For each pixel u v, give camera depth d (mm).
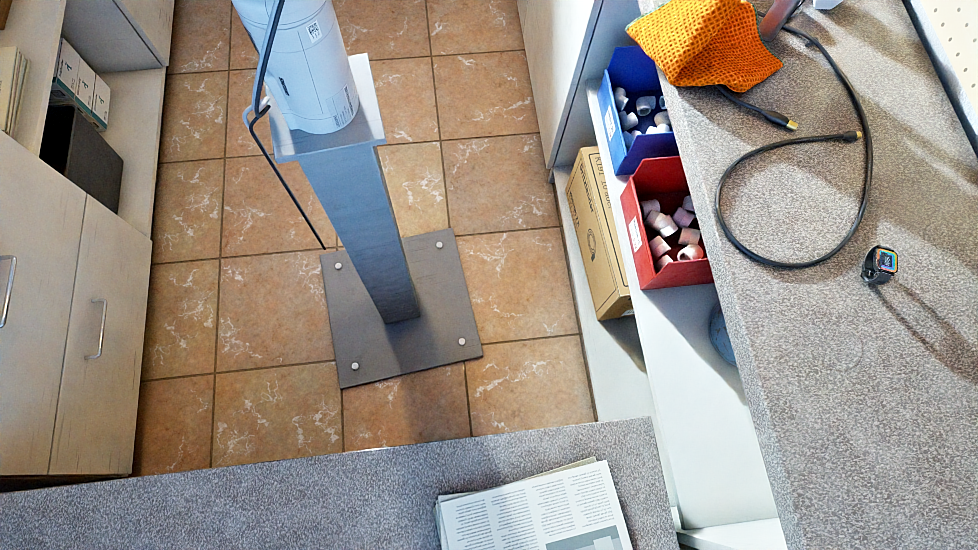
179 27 1855
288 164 1692
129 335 1331
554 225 1653
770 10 733
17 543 791
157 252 1581
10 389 959
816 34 774
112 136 1593
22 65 1162
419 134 1745
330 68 594
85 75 1529
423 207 1659
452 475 842
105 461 1195
